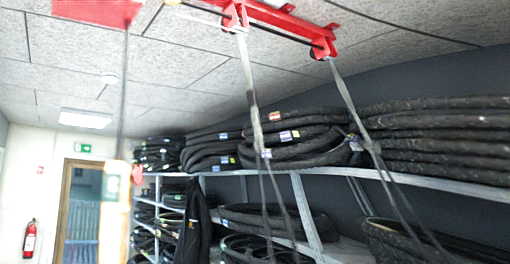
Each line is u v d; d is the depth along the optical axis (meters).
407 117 0.793
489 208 1.060
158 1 0.974
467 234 1.093
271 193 1.922
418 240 0.657
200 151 1.947
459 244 1.011
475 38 1.053
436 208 1.152
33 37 1.281
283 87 1.771
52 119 3.244
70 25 1.162
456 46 1.117
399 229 1.044
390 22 0.964
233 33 0.868
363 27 1.007
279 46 1.218
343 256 1.077
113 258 0.373
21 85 2.025
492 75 1.088
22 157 3.594
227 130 1.939
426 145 0.761
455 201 1.116
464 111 1.121
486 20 0.941
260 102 2.140
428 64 1.220
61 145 3.887
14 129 3.754
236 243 1.692
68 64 1.568
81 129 3.784
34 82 1.927
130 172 0.458
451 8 0.880
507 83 1.063
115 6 0.609
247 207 1.831
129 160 4.119
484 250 1.009
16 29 1.214
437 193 1.151
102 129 3.643
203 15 1.035
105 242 0.387
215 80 1.685
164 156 2.975
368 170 0.958
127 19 0.655
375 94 1.371
